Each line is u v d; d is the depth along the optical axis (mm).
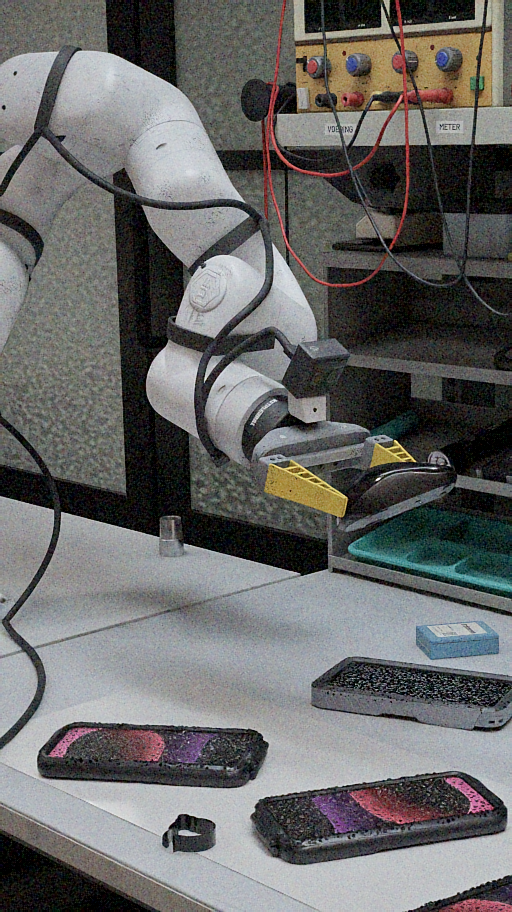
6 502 2363
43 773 1353
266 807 1244
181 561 2019
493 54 1497
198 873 1178
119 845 1227
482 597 1779
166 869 1186
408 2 1553
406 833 1203
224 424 1392
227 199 1500
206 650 1675
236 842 1225
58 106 1556
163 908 1172
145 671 1616
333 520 1946
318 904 1125
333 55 1638
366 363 1856
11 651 1689
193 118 1580
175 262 2410
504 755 1381
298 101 1684
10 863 1725
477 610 1787
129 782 1342
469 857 1191
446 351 1844
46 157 1682
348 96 1607
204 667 1623
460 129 1513
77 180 1727
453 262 1739
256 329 1437
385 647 1670
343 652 1658
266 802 1255
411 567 1851
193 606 1829
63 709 1514
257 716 1483
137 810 1287
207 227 1544
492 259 1726
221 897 1141
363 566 1906
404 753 1388
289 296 1532
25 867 1700
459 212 1753
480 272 1715
